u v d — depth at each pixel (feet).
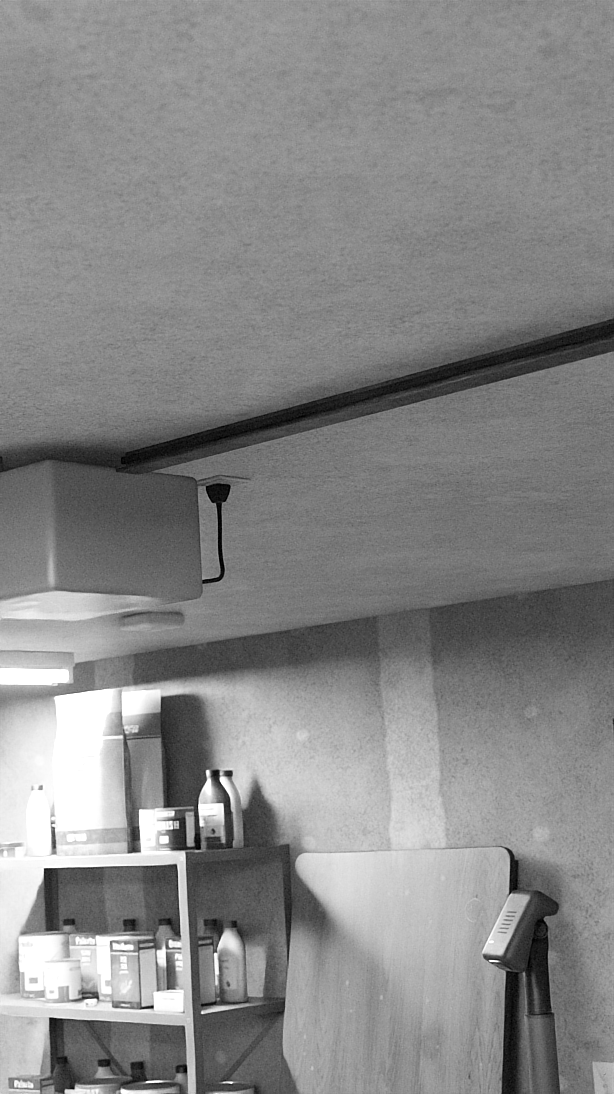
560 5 3.919
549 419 8.213
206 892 17.573
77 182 4.830
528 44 4.113
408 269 5.787
